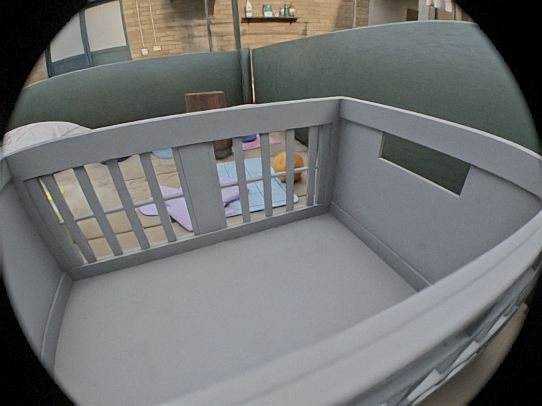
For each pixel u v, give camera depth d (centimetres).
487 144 17.0
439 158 33.9
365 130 30.3
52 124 79.1
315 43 58.8
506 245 6.8
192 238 34.9
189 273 32.0
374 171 30.7
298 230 38.9
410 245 27.8
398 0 419.8
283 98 87.8
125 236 40.7
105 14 318.7
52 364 20.2
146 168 28.0
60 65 331.5
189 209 32.8
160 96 114.3
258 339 24.0
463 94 27.9
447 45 27.8
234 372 21.2
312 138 34.6
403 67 35.9
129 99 110.4
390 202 29.3
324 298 27.8
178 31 352.7
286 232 38.6
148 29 337.6
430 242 25.0
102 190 56.7
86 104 104.7
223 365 21.8
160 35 347.5
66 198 54.3
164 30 345.6
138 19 325.4
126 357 22.2
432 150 34.7
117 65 101.2
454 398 17.8
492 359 20.0
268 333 24.5
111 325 25.3
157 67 107.4
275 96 95.4
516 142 22.8
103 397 18.6
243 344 23.6
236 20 138.4
